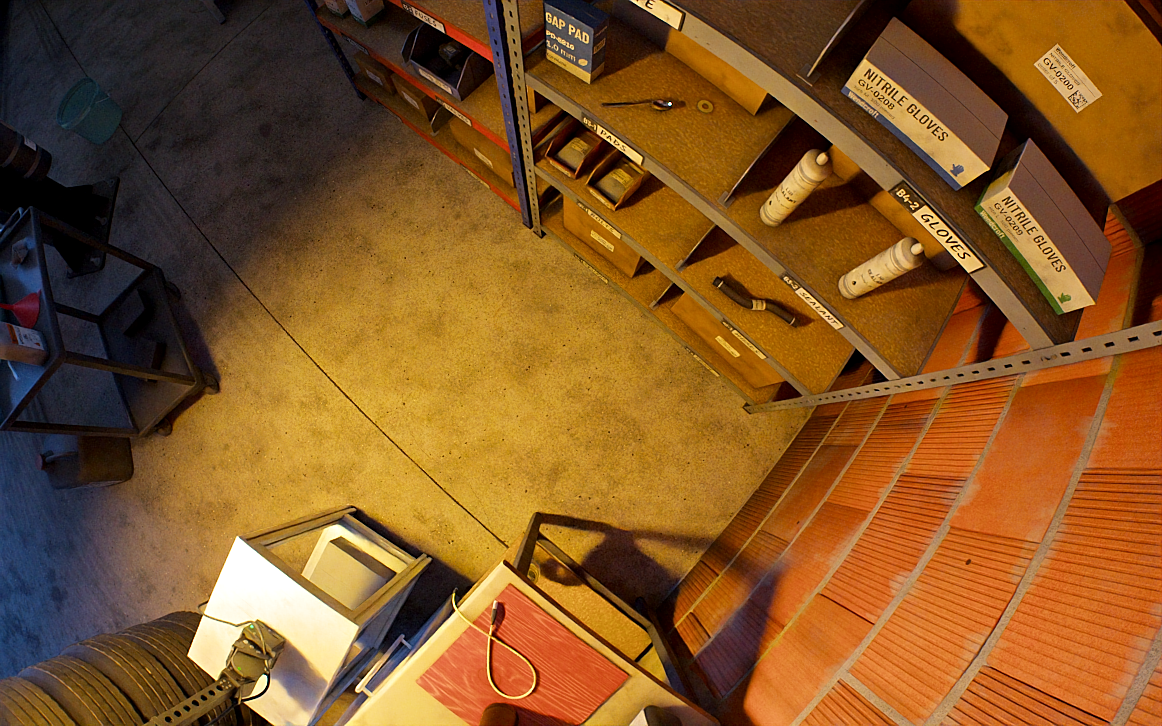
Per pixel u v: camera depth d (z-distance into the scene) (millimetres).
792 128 947
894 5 573
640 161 954
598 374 1817
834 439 1460
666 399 1804
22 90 2101
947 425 964
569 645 845
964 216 517
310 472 1751
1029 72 448
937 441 963
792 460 1644
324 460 1759
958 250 531
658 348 1832
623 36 979
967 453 837
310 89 2010
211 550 1692
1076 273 437
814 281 895
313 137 1968
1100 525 439
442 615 1428
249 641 920
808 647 857
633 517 1739
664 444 1780
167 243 1894
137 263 1584
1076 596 411
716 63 903
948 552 708
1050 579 470
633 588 1699
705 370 1821
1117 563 378
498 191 1790
